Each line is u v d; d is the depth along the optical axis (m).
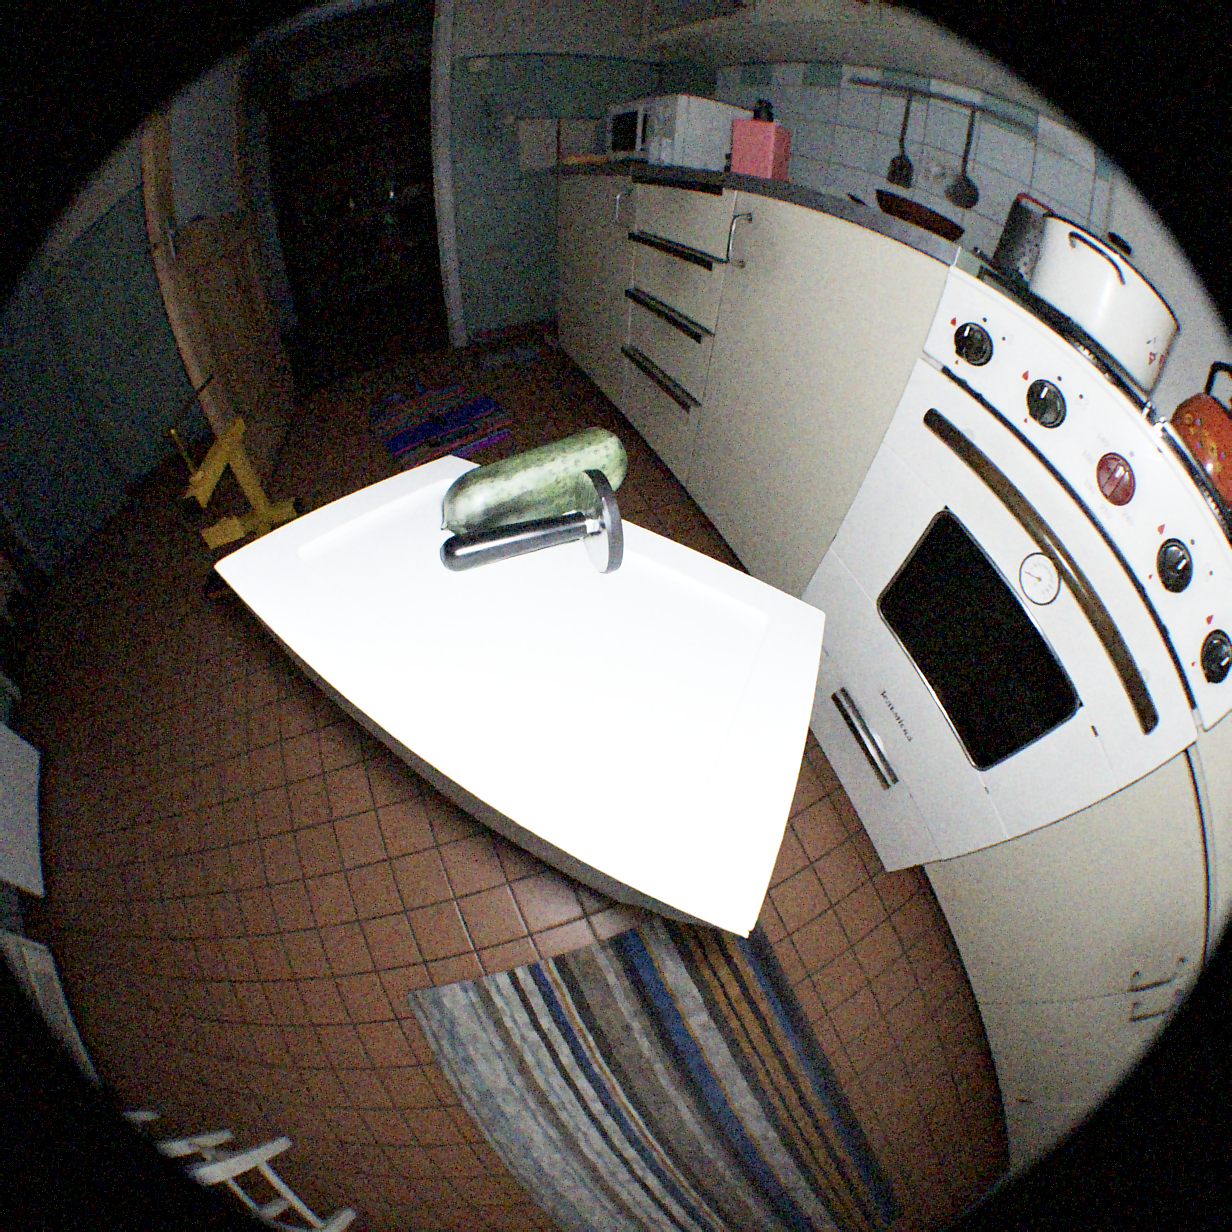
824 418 0.595
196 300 0.624
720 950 0.627
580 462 0.302
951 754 0.466
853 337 0.471
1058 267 0.152
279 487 1.231
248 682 0.854
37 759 0.511
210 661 0.873
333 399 1.548
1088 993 0.176
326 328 2.169
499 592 0.267
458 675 0.203
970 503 0.360
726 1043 0.524
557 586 0.283
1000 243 0.343
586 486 0.277
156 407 1.120
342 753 0.792
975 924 0.472
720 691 0.242
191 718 0.783
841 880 0.694
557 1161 0.364
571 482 0.303
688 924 0.655
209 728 0.778
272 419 1.267
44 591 0.955
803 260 0.470
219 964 0.486
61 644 0.824
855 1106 0.399
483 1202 0.268
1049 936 0.306
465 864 0.703
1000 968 0.392
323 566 0.251
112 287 0.506
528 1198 0.292
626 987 0.591
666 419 1.047
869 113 0.402
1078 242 0.104
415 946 0.609
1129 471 0.160
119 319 0.658
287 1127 0.278
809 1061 0.483
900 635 0.530
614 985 0.592
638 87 0.855
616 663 0.242
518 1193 0.300
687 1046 0.525
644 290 0.886
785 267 0.508
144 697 0.789
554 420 1.400
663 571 0.315
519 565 0.293
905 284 0.349
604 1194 0.309
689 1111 0.441
